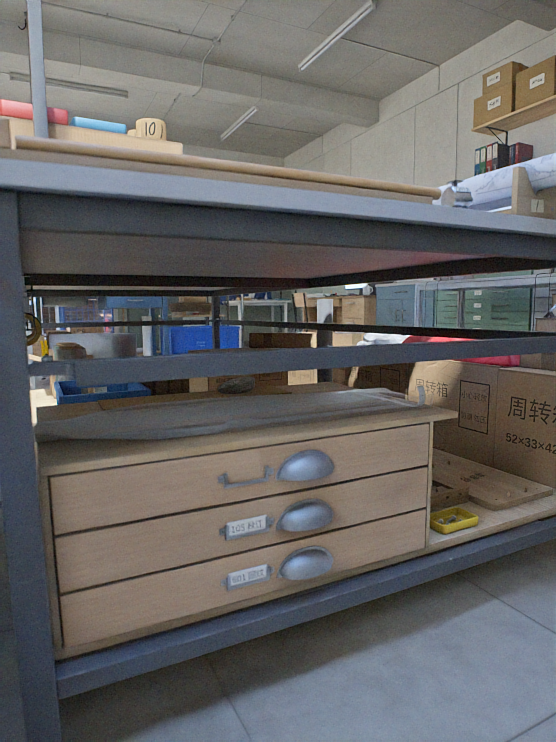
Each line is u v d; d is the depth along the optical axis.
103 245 1.000
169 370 0.632
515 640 0.888
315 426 0.804
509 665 0.825
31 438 0.564
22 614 0.581
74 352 2.045
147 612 0.685
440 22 4.249
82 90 5.374
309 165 7.449
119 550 0.657
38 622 0.591
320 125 6.693
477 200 0.977
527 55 4.143
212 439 0.730
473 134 4.717
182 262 1.375
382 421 0.834
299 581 0.793
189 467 0.687
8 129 0.506
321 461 0.762
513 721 0.710
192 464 0.689
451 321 4.281
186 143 7.358
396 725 0.708
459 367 1.683
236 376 2.242
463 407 1.679
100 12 4.050
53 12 4.029
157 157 0.579
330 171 6.956
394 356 0.790
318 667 0.830
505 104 4.053
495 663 0.831
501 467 1.495
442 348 0.834
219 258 1.283
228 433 0.764
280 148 7.645
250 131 6.895
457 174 4.931
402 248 0.777
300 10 4.072
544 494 1.144
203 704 0.752
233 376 2.236
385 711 0.735
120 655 0.658
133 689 0.783
